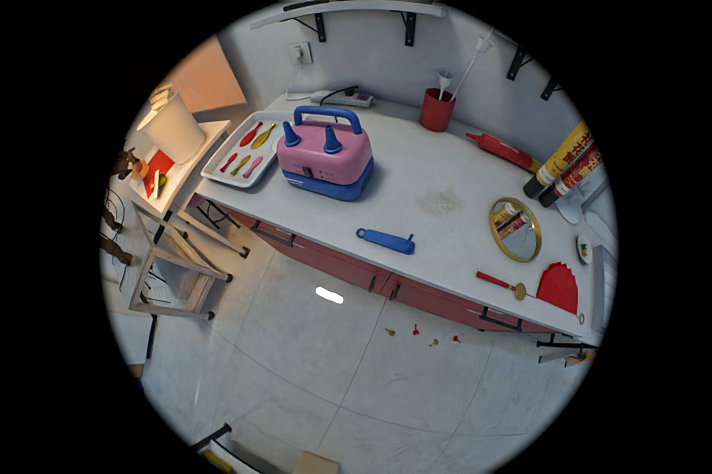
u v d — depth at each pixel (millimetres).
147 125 325
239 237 1295
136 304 483
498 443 679
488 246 362
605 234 365
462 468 642
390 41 333
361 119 507
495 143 412
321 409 902
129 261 498
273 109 572
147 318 941
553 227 367
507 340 961
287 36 358
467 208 393
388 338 1037
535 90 259
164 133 414
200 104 661
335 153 306
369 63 427
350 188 364
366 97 512
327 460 744
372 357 1005
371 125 495
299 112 306
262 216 411
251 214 418
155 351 984
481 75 322
